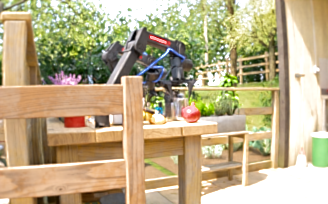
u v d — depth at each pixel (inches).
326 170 122.26
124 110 35.11
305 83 136.41
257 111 129.54
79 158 40.87
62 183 32.60
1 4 176.74
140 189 35.83
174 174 139.62
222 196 99.20
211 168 105.90
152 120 46.14
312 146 132.39
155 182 110.04
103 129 40.31
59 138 37.05
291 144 133.31
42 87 31.44
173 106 50.06
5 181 29.87
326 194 91.80
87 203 65.21
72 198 39.76
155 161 168.31
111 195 54.41
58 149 38.87
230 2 449.23
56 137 36.88
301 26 134.87
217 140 120.94
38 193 31.45
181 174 48.62
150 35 48.12
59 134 37.04
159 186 110.77
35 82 79.70
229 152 117.04
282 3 128.63
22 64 33.05
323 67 142.46
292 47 132.00
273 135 133.26
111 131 39.93
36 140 80.26
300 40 134.47
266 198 94.11
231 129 106.58
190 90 52.01
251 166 129.25
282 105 131.34
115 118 46.06
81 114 33.38
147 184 108.72
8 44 32.22
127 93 34.82
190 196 47.64
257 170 132.43
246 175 108.21
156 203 94.59
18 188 30.49
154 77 64.29
